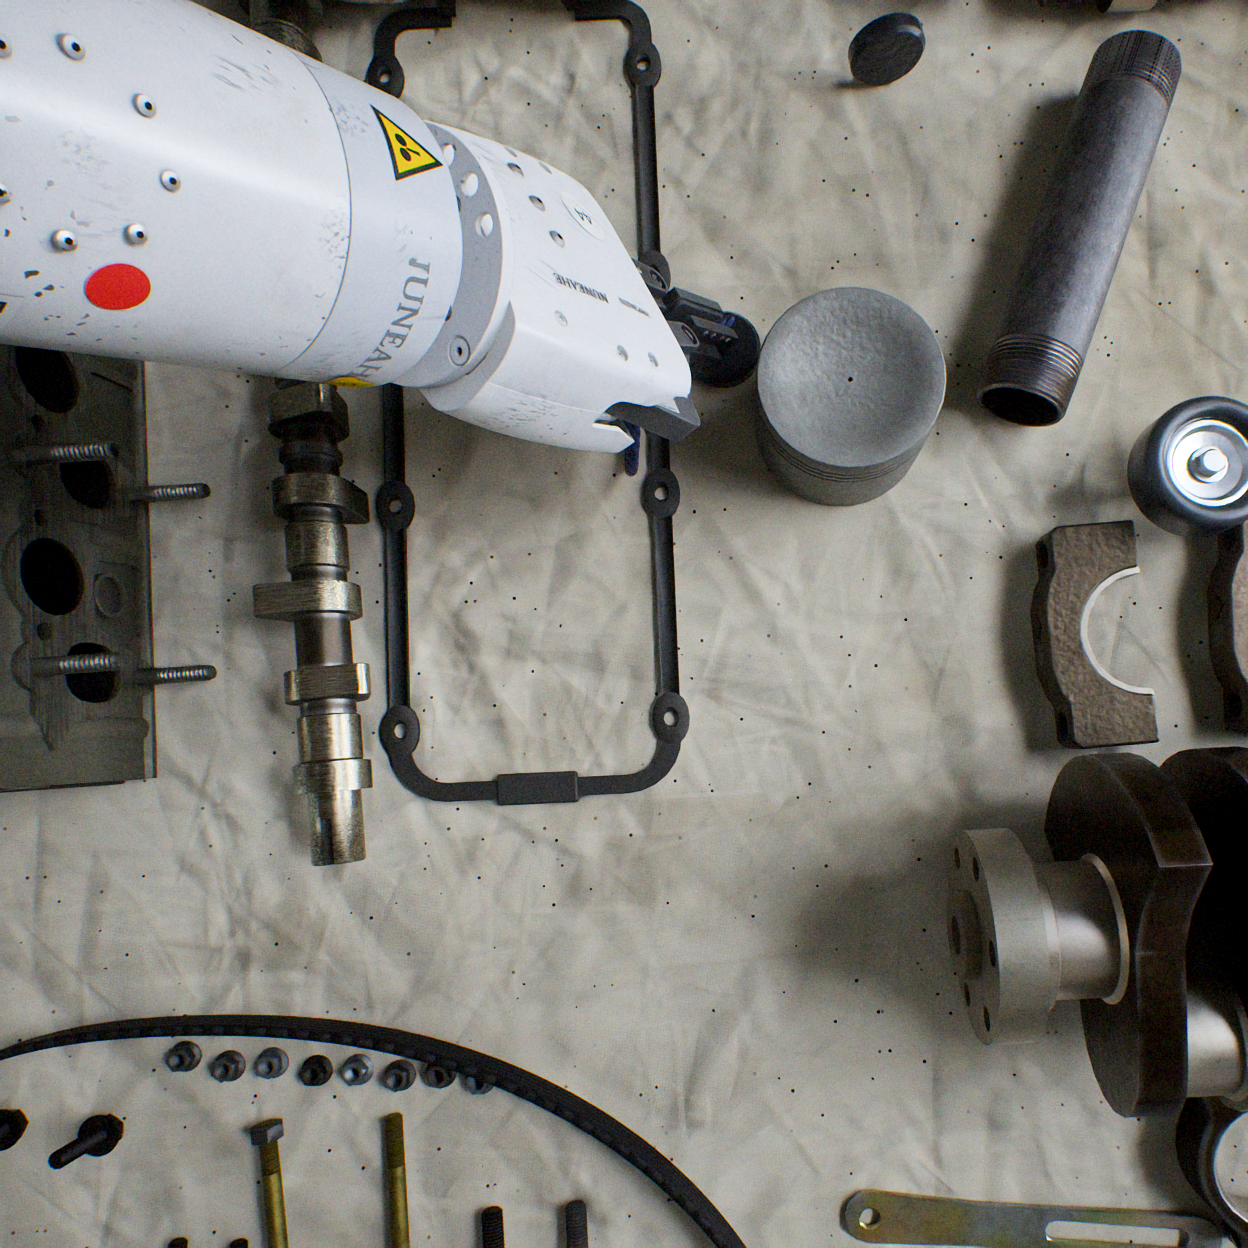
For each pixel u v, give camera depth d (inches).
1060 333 15.63
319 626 15.65
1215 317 17.32
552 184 12.59
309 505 15.78
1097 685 16.02
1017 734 16.84
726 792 16.81
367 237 8.49
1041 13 17.74
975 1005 14.22
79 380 15.64
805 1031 16.52
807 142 17.60
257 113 7.46
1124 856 13.01
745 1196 16.34
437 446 17.27
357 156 8.30
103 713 15.63
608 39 17.77
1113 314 17.34
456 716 16.93
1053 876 13.77
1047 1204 16.30
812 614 17.01
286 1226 16.15
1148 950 12.83
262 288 7.96
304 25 16.91
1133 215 16.35
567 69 17.73
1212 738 16.81
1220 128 17.57
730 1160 16.38
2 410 14.08
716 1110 16.44
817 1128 16.41
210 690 17.00
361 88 8.79
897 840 16.73
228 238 7.47
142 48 6.71
